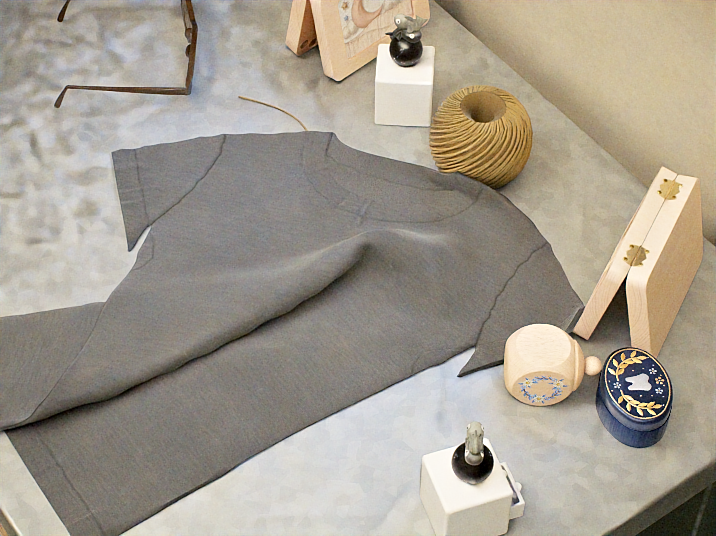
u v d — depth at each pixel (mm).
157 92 1411
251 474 1164
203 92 1438
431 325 1252
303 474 1164
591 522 1138
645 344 1212
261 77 1452
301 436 1187
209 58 1469
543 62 1452
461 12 1535
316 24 1408
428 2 1487
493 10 1484
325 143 1386
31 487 1156
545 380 1179
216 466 1162
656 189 1229
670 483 1160
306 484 1158
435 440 1185
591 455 1176
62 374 1192
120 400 1203
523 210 1342
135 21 1504
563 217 1337
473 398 1211
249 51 1476
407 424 1194
